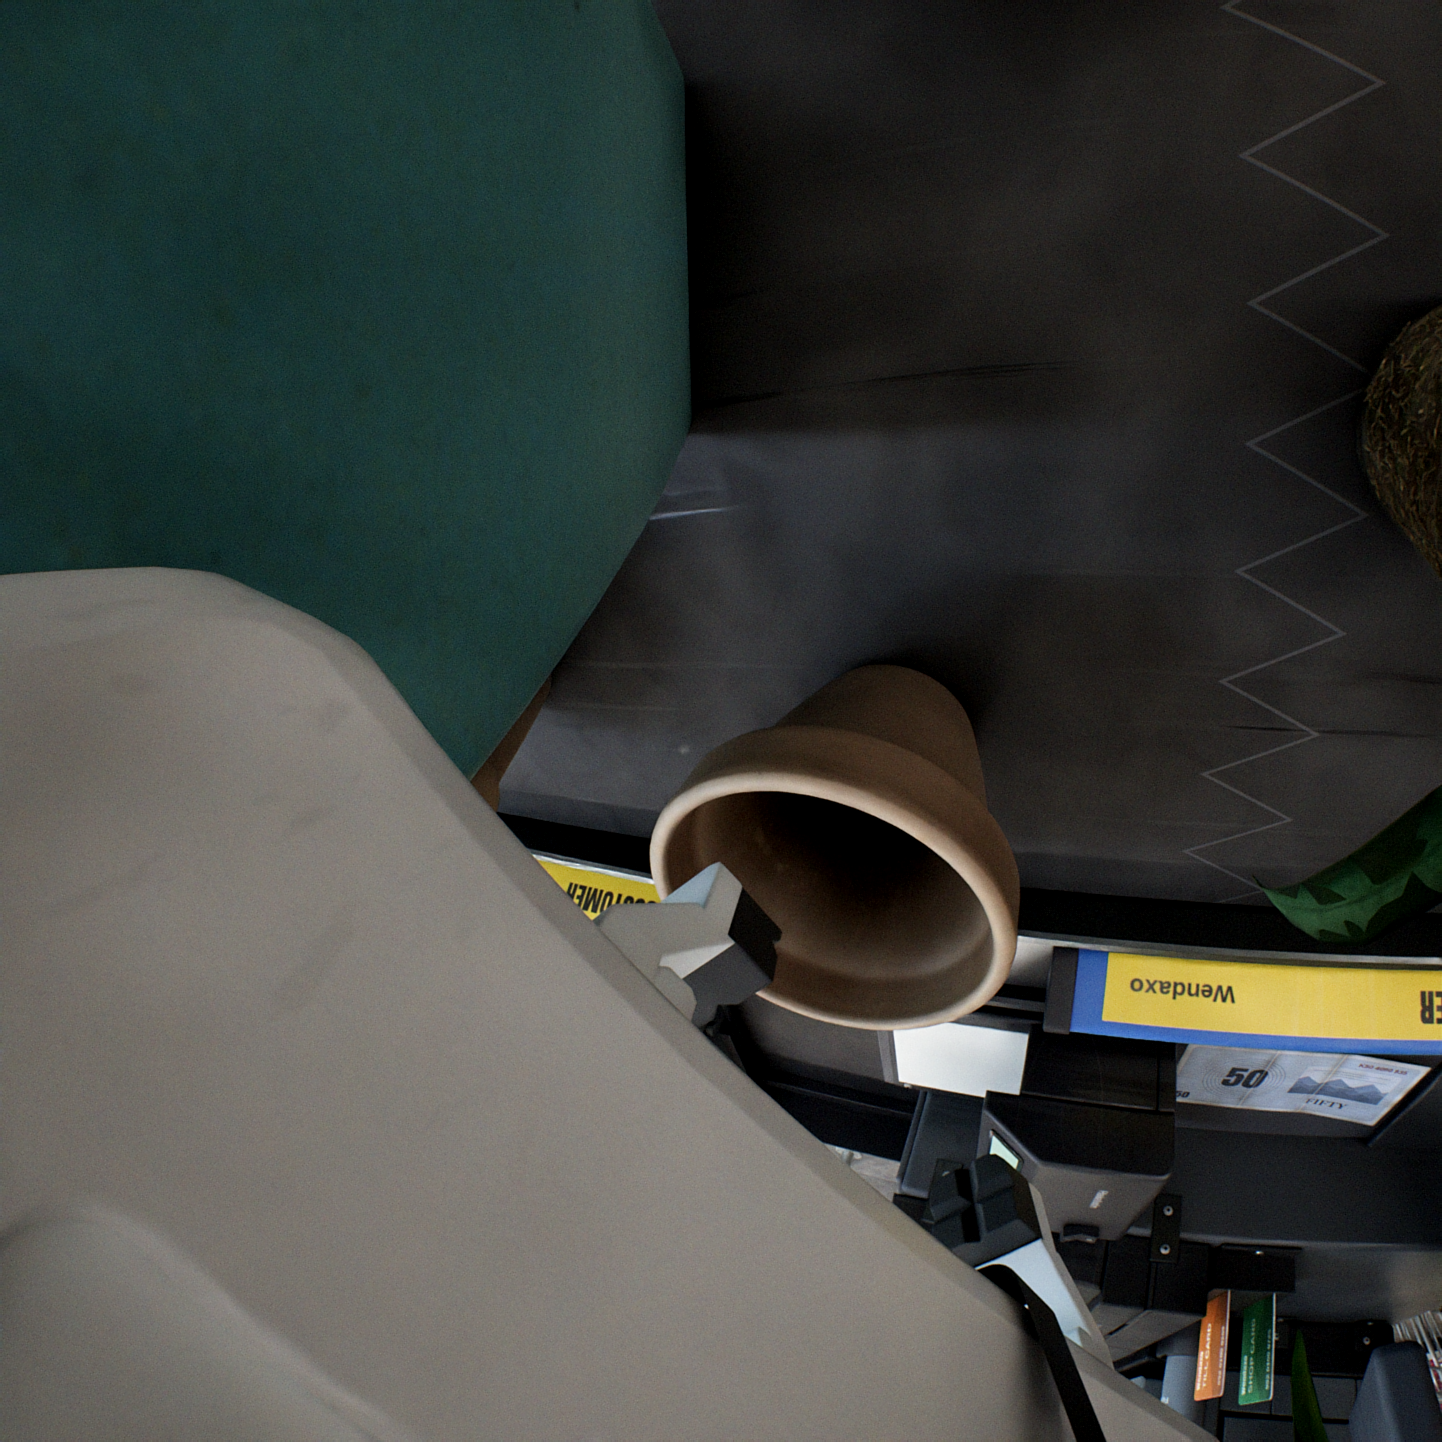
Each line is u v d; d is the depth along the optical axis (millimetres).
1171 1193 314
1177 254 134
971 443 188
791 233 170
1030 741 239
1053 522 191
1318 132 99
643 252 142
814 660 256
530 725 300
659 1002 50
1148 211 130
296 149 50
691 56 144
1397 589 152
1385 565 150
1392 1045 189
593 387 131
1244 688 192
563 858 369
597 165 109
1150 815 234
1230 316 137
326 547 74
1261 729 197
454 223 78
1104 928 253
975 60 123
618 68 105
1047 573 201
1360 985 206
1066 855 261
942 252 158
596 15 90
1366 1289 268
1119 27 104
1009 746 243
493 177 82
